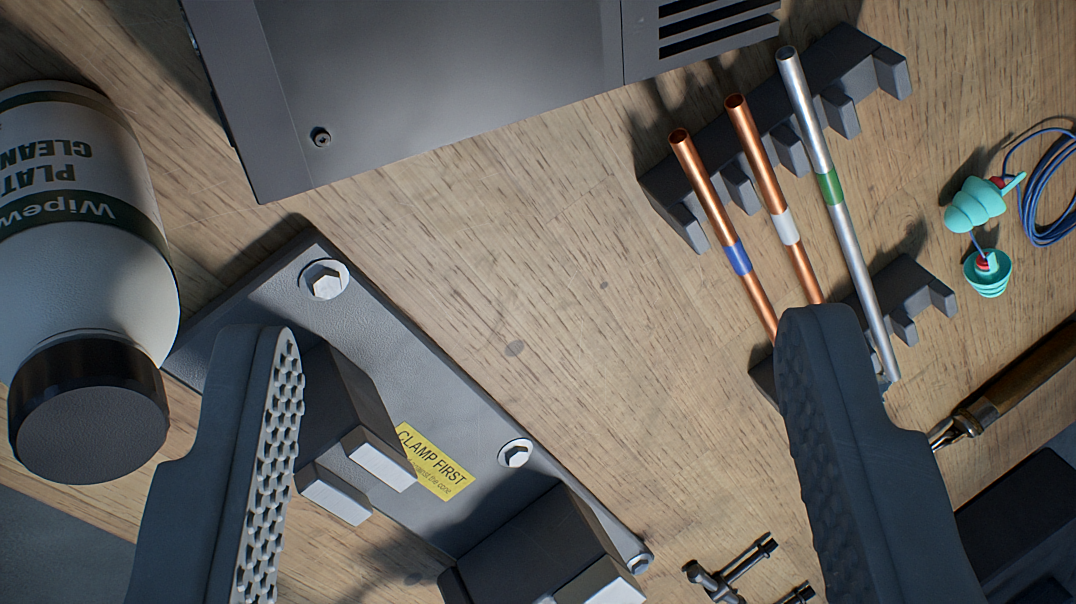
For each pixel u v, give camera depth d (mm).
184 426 432
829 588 137
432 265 438
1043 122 584
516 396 522
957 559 123
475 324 474
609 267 491
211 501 128
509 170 424
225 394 140
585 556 532
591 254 480
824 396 140
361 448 374
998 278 635
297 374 158
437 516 537
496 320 478
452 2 306
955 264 640
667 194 446
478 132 342
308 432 390
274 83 297
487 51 323
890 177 550
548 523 555
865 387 141
